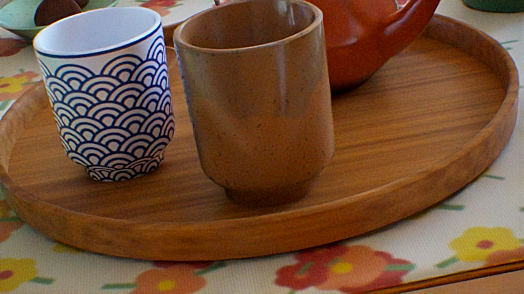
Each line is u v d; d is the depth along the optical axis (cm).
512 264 51.3
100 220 55.1
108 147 60.2
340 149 61.8
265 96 53.6
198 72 54.0
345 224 53.9
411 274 51.4
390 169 58.9
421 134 62.0
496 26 76.9
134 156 60.7
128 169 61.7
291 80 53.7
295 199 57.4
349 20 64.9
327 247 54.5
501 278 51.3
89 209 59.6
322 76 55.3
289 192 57.0
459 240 53.3
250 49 52.5
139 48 58.7
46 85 60.4
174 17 87.5
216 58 53.0
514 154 60.2
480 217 54.8
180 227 53.5
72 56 57.9
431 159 59.3
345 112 66.0
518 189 56.7
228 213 57.2
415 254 52.8
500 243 52.5
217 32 58.8
